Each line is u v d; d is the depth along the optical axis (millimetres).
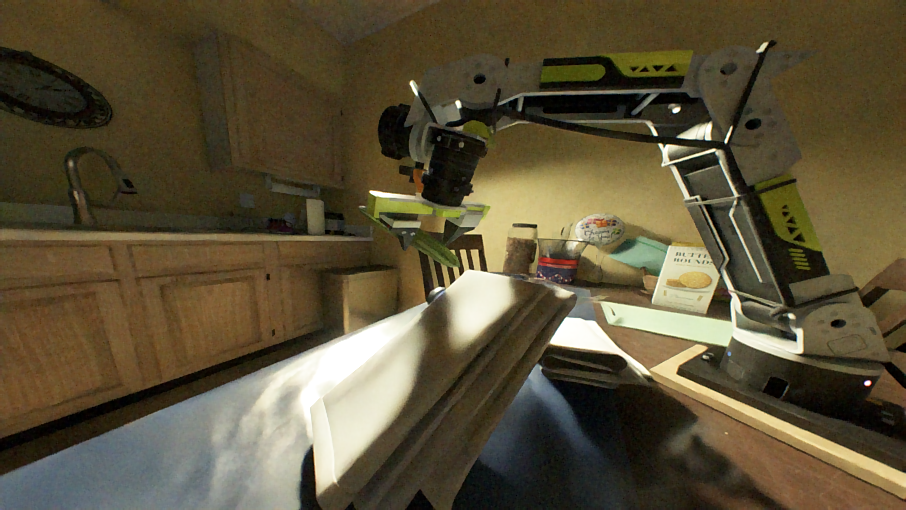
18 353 645
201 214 1318
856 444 191
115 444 169
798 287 217
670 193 891
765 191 197
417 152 257
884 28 633
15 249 616
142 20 1032
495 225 1236
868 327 212
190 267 907
